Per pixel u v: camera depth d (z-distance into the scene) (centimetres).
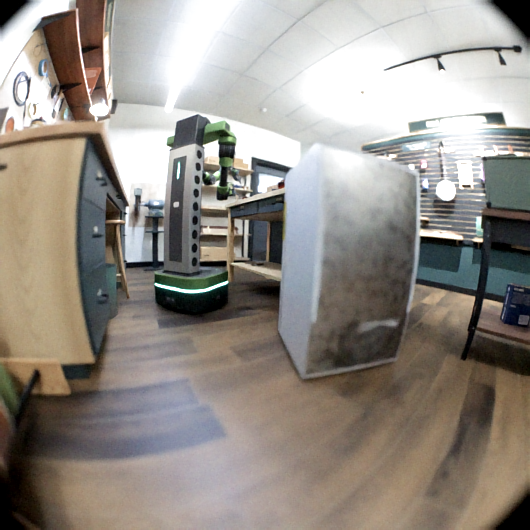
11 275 35.9
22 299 39.1
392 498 20.3
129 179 278.3
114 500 17.4
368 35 109.3
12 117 24.1
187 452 37.8
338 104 268.4
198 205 133.9
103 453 29.0
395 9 57.9
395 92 195.9
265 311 148.6
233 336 108.1
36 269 42.1
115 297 115.9
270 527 19.0
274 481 31.4
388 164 63.0
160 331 105.4
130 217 290.4
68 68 49.5
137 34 104.8
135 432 40.0
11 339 35.4
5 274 34.2
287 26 121.2
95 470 22.9
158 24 99.7
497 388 38.3
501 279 142.4
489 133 119.7
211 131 124.9
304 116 325.1
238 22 116.6
